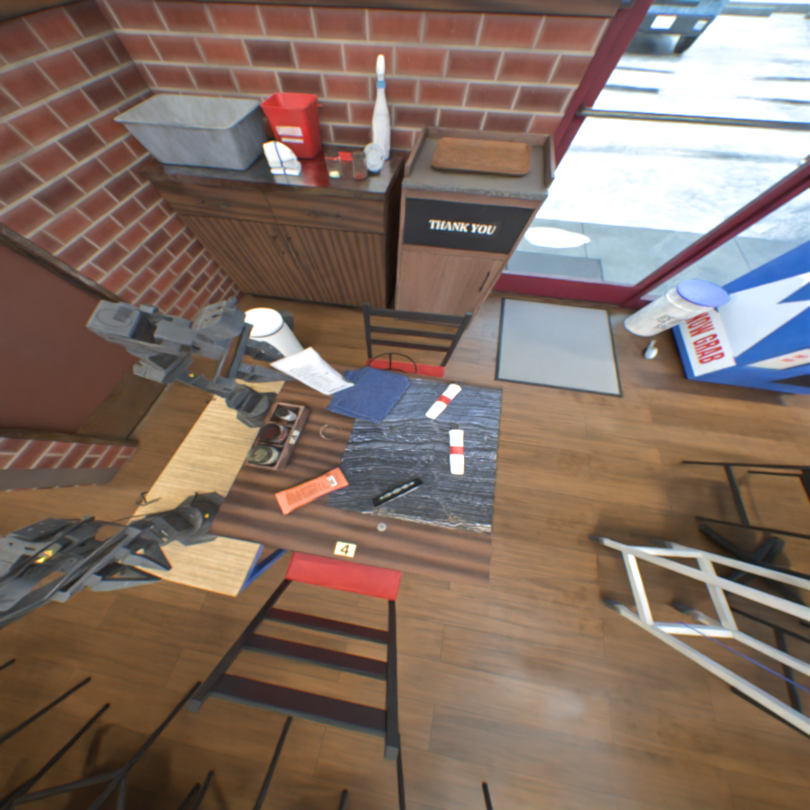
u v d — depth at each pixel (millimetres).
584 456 1406
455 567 570
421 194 960
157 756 922
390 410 735
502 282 1869
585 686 1004
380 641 608
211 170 1059
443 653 1046
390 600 769
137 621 1089
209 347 297
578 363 1668
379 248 1258
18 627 1080
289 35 879
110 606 1112
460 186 913
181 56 970
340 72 945
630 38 805
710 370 1464
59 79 841
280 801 877
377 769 909
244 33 891
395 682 507
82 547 359
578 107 955
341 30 852
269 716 966
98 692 994
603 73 879
